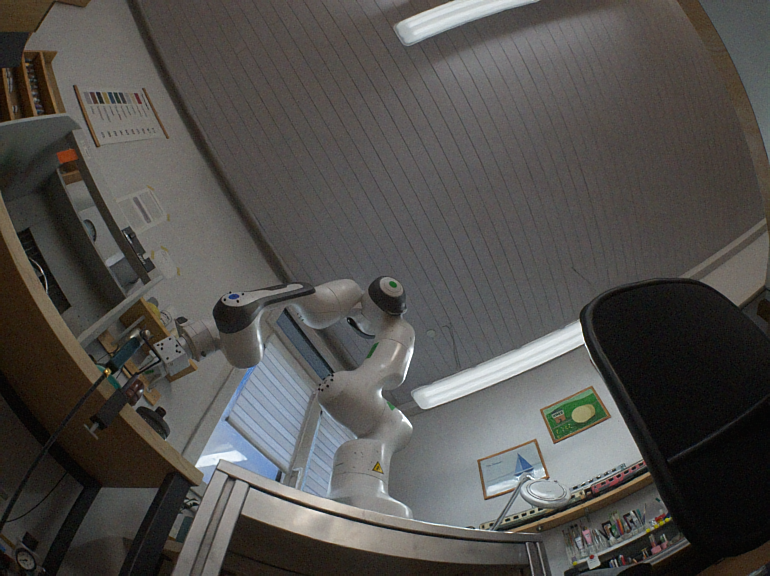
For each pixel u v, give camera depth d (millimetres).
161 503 370
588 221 2021
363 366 743
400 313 861
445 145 1856
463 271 2213
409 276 2238
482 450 2085
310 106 1760
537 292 2269
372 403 658
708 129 1600
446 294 2291
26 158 451
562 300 2293
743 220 1885
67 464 500
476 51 1587
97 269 783
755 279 1635
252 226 2201
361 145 1868
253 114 1771
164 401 1025
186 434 1051
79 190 756
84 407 389
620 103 1640
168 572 616
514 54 1577
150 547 298
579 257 2140
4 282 281
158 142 1487
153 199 1352
